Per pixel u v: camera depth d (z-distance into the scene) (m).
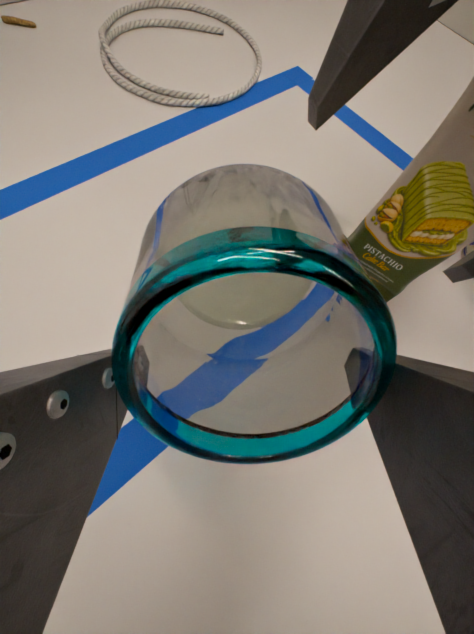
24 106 0.300
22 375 0.054
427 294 0.282
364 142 0.358
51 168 0.275
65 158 0.282
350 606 0.180
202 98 0.339
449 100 0.425
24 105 0.301
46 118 0.298
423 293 0.282
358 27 0.072
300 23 0.448
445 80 0.445
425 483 0.057
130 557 0.174
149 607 0.167
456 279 0.084
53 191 0.265
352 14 0.072
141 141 0.305
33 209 0.255
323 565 0.186
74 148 0.288
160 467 0.194
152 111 0.325
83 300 0.230
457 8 0.497
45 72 0.324
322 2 0.486
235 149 0.321
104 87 0.329
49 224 0.252
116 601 0.166
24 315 0.219
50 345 0.214
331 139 0.351
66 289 0.232
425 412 0.057
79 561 0.170
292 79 0.387
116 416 0.081
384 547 0.195
